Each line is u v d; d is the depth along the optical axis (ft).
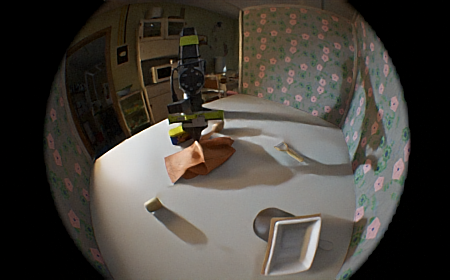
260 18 1.753
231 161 1.183
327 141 1.439
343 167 0.962
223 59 7.027
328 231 0.453
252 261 0.431
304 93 2.245
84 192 0.454
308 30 1.258
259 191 0.890
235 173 1.057
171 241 0.523
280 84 2.569
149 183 0.910
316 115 2.262
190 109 0.935
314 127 1.806
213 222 0.683
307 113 2.384
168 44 3.696
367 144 0.647
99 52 3.304
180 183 0.950
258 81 2.945
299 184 0.901
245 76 3.126
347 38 0.630
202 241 0.559
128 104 4.267
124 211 0.608
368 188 0.399
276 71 2.451
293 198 0.796
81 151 0.694
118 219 0.520
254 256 0.461
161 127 1.793
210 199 0.840
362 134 0.819
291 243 0.401
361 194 0.482
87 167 0.757
